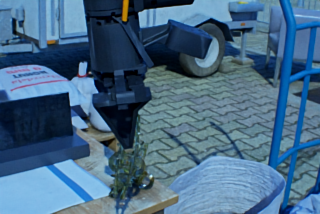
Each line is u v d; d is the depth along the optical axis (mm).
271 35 4331
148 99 426
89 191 666
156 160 2442
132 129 466
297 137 1314
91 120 2468
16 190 655
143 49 435
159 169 2342
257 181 1035
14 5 3503
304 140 2793
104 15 412
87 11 420
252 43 6130
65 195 650
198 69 4092
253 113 3269
